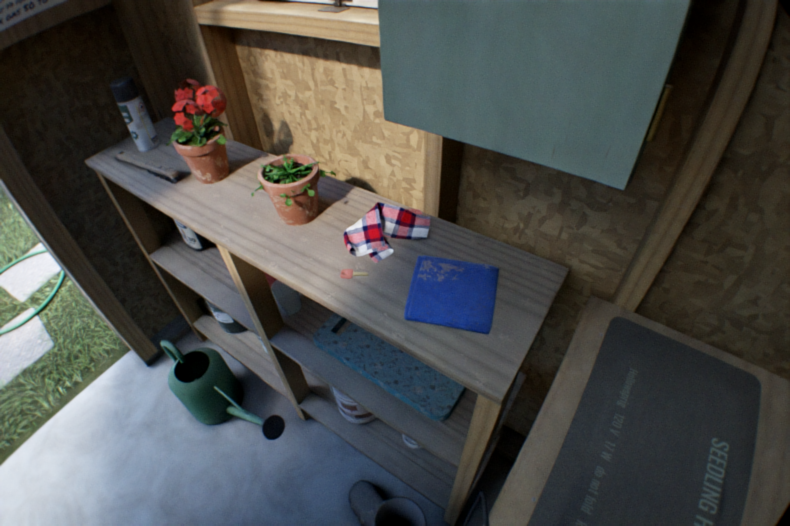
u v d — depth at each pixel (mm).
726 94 416
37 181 1127
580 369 611
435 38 385
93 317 1856
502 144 414
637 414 549
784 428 505
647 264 613
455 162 792
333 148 1025
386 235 778
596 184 678
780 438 495
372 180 1012
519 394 1212
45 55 1009
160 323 1735
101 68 1159
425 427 899
